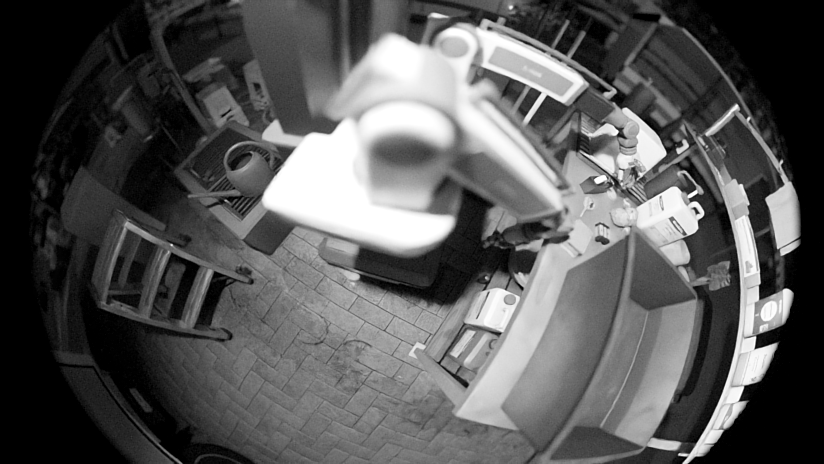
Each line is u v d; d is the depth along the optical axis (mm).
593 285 363
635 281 395
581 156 679
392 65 149
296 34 186
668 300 356
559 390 256
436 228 310
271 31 175
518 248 562
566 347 325
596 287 350
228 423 700
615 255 338
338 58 267
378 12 205
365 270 1043
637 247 331
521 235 540
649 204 573
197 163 1002
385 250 349
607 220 602
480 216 1463
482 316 835
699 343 327
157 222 997
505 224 1243
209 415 684
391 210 312
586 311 338
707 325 361
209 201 921
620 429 224
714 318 1421
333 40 225
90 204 380
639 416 210
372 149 189
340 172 326
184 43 3292
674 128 1771
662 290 352
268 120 1274
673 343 278
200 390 755
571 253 523
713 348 1176
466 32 290
